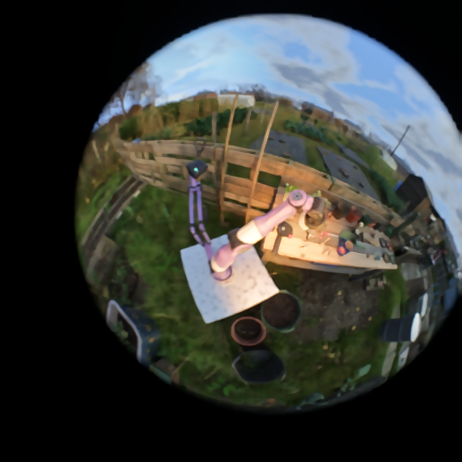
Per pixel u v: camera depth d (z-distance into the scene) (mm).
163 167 1178
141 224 1073
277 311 868
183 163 1042
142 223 1069
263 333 703
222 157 961
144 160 998
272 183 2219
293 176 1015
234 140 3143
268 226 301
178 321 631
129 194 1105
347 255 756
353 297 1258
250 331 743
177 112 3681
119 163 1342
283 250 680
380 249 883
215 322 743
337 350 707
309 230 389
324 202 275
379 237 992
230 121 721
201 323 720
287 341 799
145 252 896
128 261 699
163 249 958
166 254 934
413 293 1308
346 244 743
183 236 1135
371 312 1089
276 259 1176
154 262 872
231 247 305
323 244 774
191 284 499
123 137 2093
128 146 735
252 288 594
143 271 722
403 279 1487
